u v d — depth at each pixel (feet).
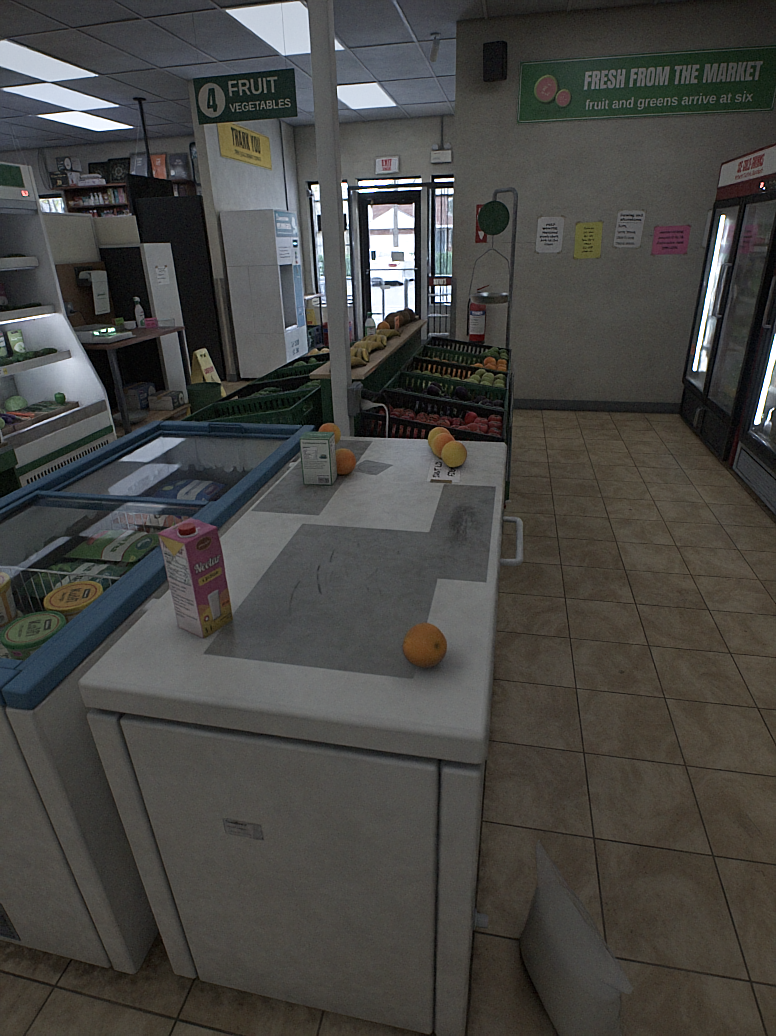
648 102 14.525
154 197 22.371
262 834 3.191
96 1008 4.098
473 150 15.775
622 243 15.994
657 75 14.256
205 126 19.664
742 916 4.549
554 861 5.026
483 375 10.417
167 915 3.789
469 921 3.168
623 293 16.519
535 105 15.036
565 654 7.552
